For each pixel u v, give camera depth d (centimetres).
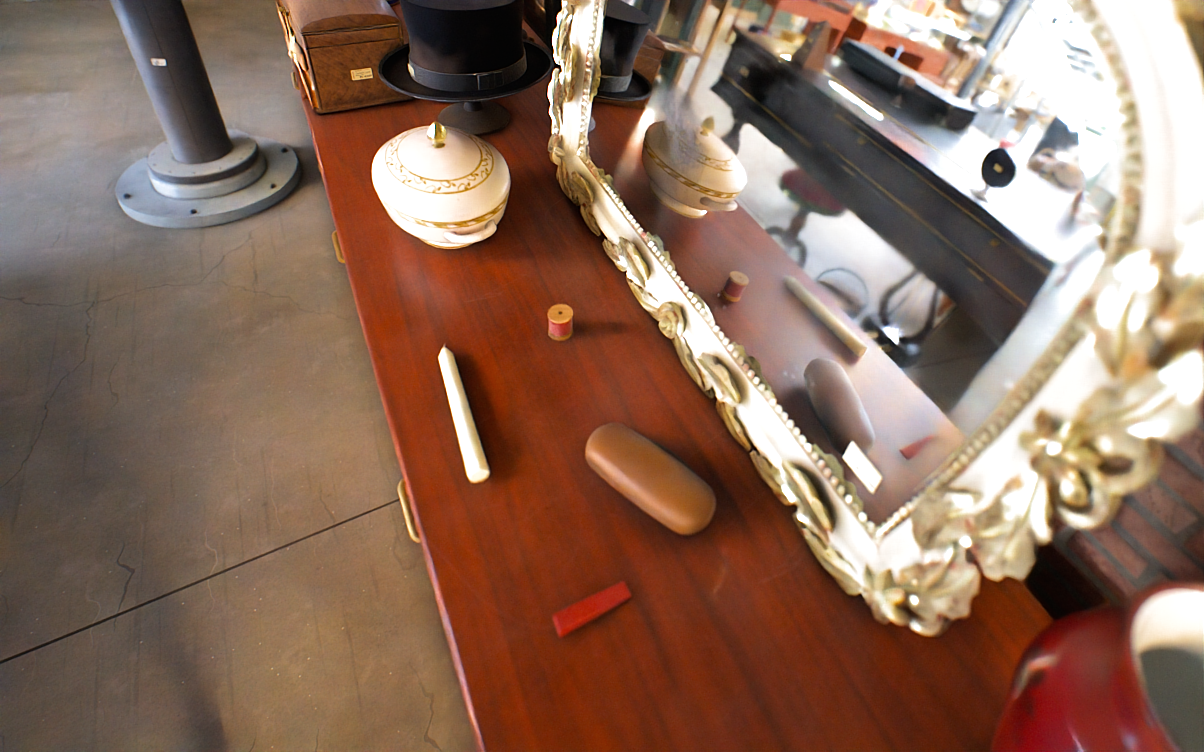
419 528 66.4
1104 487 45.8
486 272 96.1
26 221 217.2
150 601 138.0
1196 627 42.4
